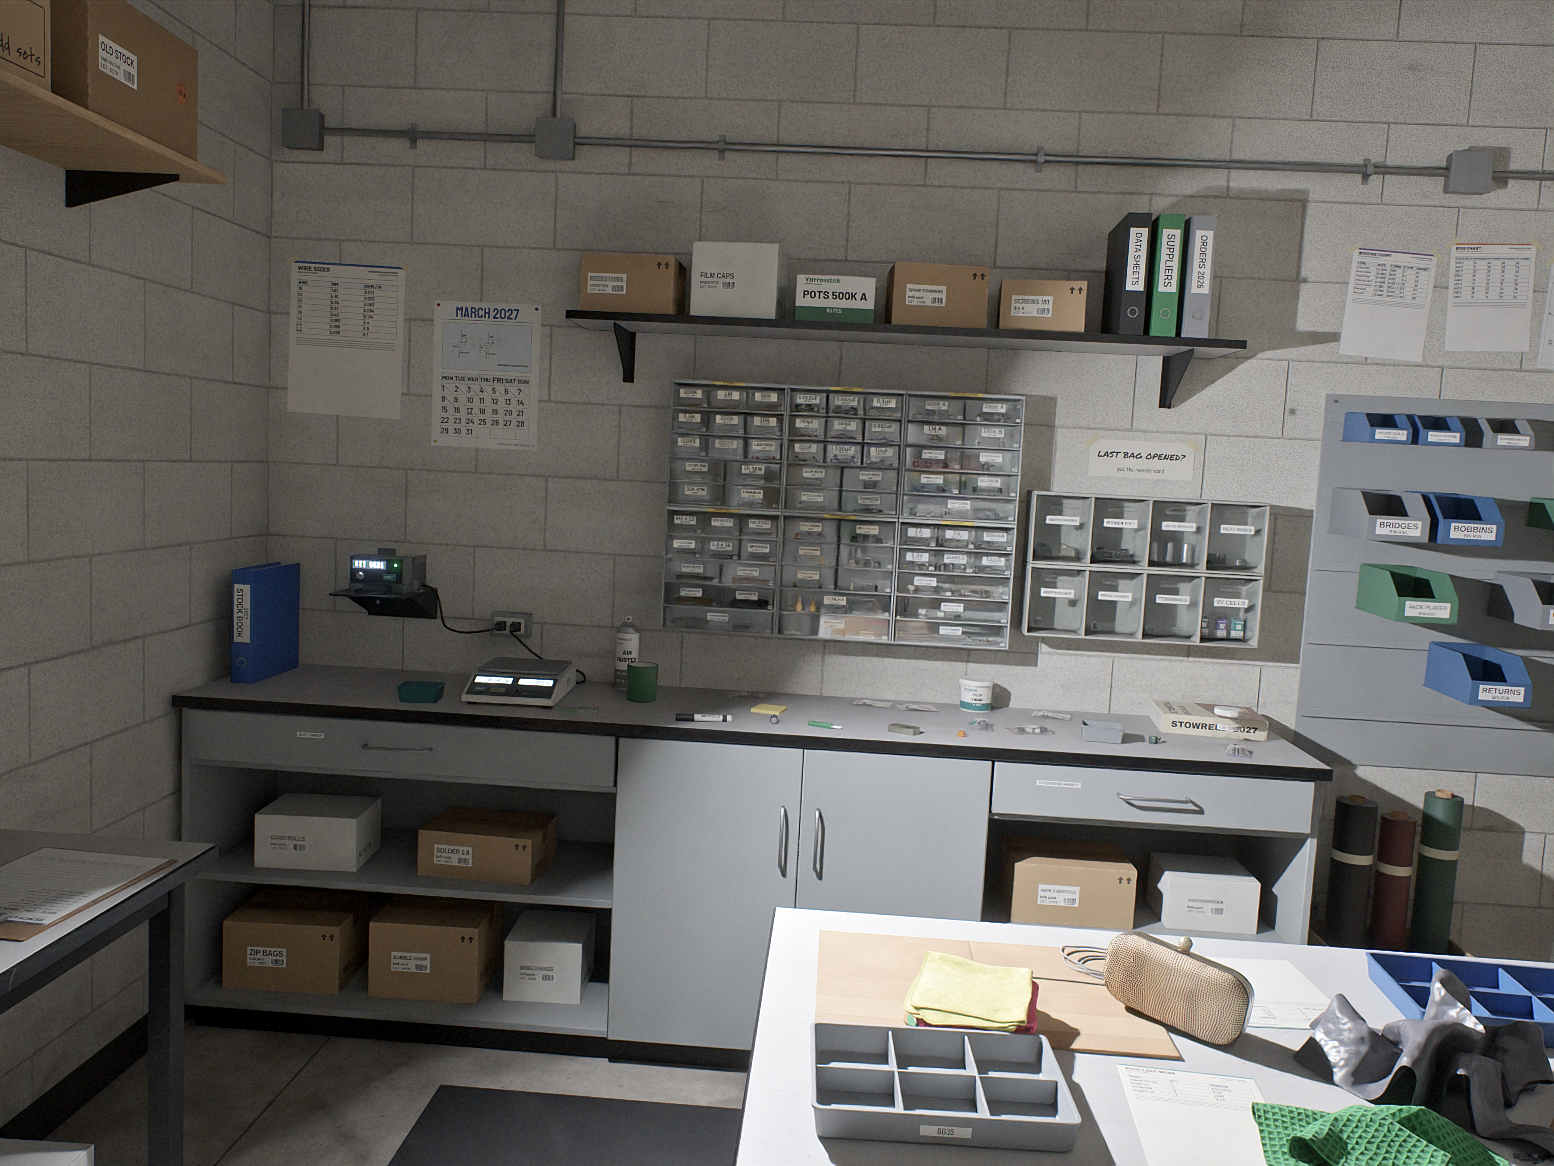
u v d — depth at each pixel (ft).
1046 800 9.266
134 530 9.054
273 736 9.587
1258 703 10.754
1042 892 9.658
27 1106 8.192
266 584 10.309
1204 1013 4.601
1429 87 10.197
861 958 5.232
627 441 10.876
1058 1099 4.045
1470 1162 3.861
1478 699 9.821
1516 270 10.286
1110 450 10.621
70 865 5.950
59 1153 6.266
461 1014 9.846
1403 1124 3.922
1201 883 9.676
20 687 7.881
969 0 10.353
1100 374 10.574
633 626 10.730
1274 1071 4.437
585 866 10.479
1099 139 10.394
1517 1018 4.972
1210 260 9.589
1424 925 10.363
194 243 9.652
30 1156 6.227
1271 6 10.212
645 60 10.560
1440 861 10.271
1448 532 9.713
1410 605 9.782
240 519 10.643
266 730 9.586
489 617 11.100
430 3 10.625
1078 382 10.592
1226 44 10.262
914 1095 4.106
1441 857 10.265
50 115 6.658
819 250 10.620
